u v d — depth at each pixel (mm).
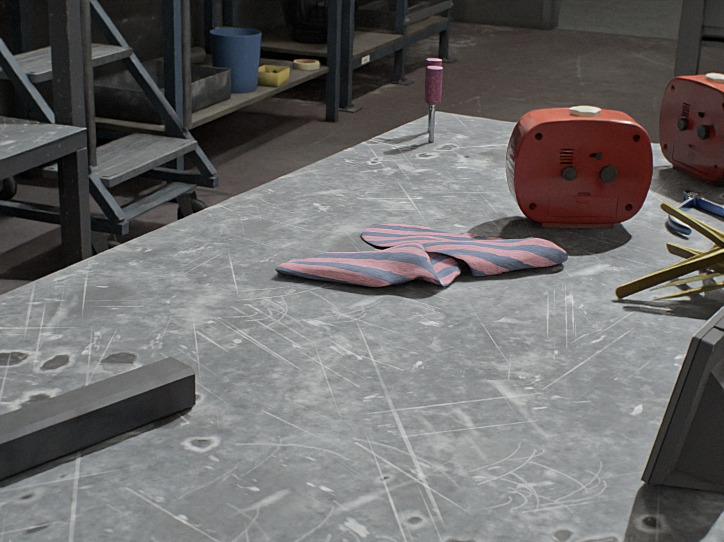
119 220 3004
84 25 2872
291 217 1026
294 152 4359
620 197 1011
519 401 710
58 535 563
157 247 943
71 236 2797
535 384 733
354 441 658
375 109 5058
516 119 4971
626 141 994
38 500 591
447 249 916
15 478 610
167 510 586
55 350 756
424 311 837
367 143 1271
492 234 1001
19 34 3763
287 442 654
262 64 4712
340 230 997
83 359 745
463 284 889
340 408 694
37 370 728
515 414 695
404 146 1265
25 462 611
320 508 593
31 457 613
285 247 953
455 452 650
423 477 624
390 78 5686
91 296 843
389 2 6051
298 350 768
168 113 3406
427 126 1352
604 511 599
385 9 6019
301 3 5813
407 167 1187
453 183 1140
